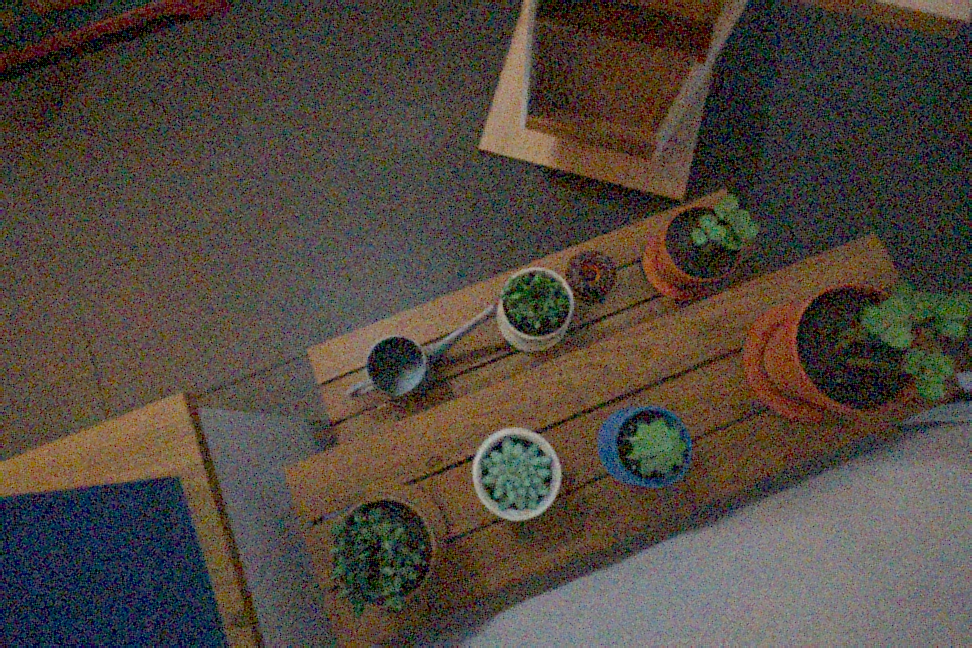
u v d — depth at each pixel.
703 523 0.786
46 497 0.469
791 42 1.759
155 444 0.677
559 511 0.744
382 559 0.644
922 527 0.508
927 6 0.726
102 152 1.700
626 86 1.516
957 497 0.541
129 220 1.657
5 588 0.402
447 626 0.789
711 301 0.800
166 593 0.563
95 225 1.653
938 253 1.616
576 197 1.659
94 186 1.678
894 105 1.712
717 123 1.704
